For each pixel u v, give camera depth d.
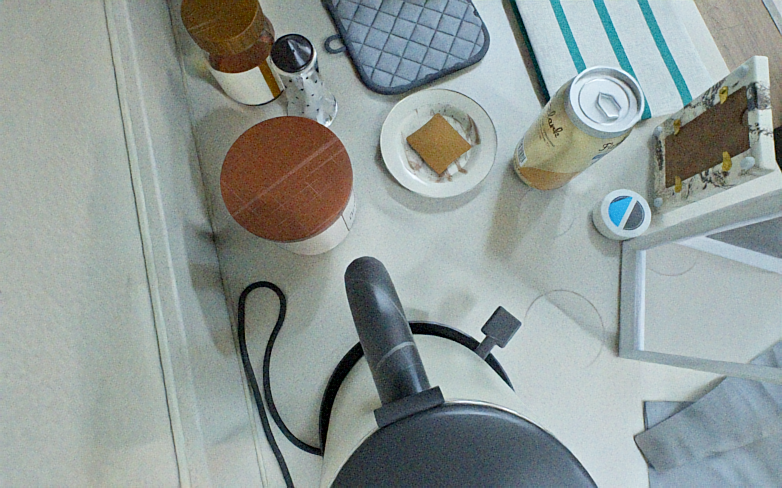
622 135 0.275
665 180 0.371
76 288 0.210
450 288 0.369
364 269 0.176
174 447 0.256
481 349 0.319
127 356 0.235
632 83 0.276
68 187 0.225
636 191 0.388
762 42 1.451
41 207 0.202
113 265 0.245
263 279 0.370
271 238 0.285
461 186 0.375
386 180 0.390
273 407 0.342
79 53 0.271
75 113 0.249
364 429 0.157
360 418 0.172
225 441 0.290
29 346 0.174
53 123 0.227
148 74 0.332
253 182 0.293
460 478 0.134
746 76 0.293
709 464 0.337
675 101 0.397
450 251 0.376
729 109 0.305
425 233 0.379
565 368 0.354
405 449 0.138
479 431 0.139
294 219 0.288
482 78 0.413
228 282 0.370
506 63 0.417
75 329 0.202
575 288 0.369
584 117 0.274
